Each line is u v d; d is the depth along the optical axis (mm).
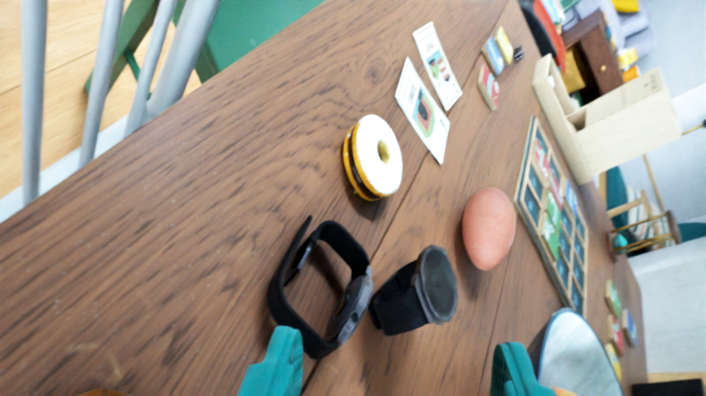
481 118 607
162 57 1093
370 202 381
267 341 272
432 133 492
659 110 748
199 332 242
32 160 363
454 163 514
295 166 328
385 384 336
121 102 986
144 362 217
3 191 784
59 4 942
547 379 467
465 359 424
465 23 659
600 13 3226
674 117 743
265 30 745
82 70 941
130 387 210
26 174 376
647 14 3440
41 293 194
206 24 450
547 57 866
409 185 433
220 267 262
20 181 807
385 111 436
